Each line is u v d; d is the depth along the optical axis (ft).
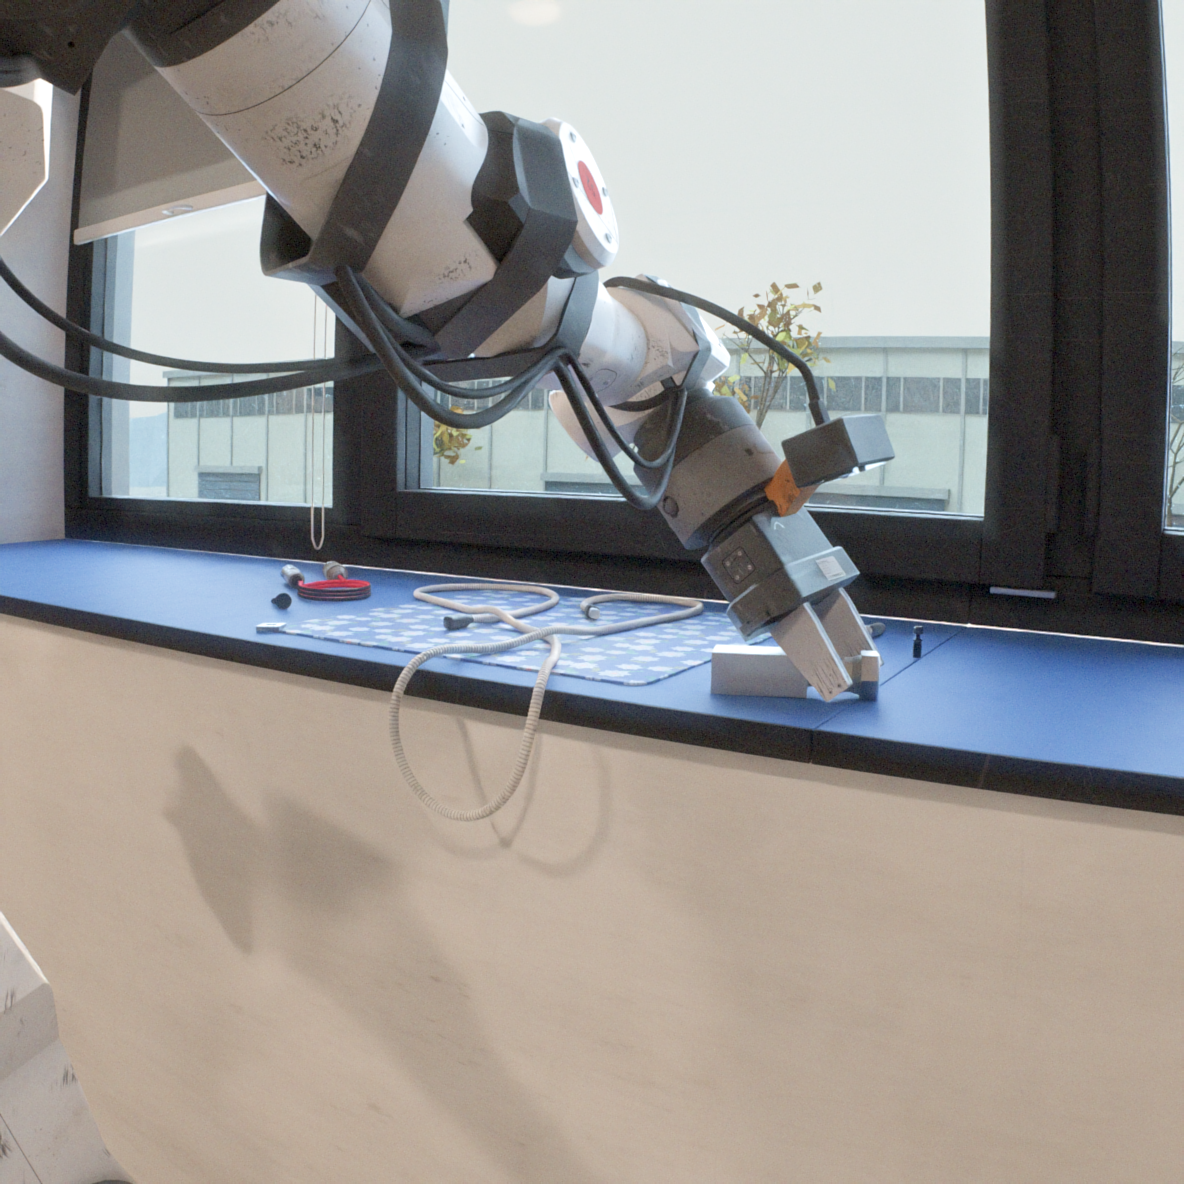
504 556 4.223
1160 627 3.039
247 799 2.957
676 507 2.325
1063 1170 1.886
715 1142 2.290
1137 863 1.785
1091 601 3.141
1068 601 3.177
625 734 2.298
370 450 4.429
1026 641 3.062
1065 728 2.040
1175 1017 1.762
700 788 2.221
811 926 2.123
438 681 2.476
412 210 1.338
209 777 3.038
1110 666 2.687
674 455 2.295
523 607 3.490
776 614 2.158
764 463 2.287
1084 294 3.049
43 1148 1.627
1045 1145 1.903
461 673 2.474
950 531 3.276
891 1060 2.059
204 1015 3.221
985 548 3.225
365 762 2.697
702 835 2.229
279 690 2.834
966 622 3.349
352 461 4.583
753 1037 2.215
